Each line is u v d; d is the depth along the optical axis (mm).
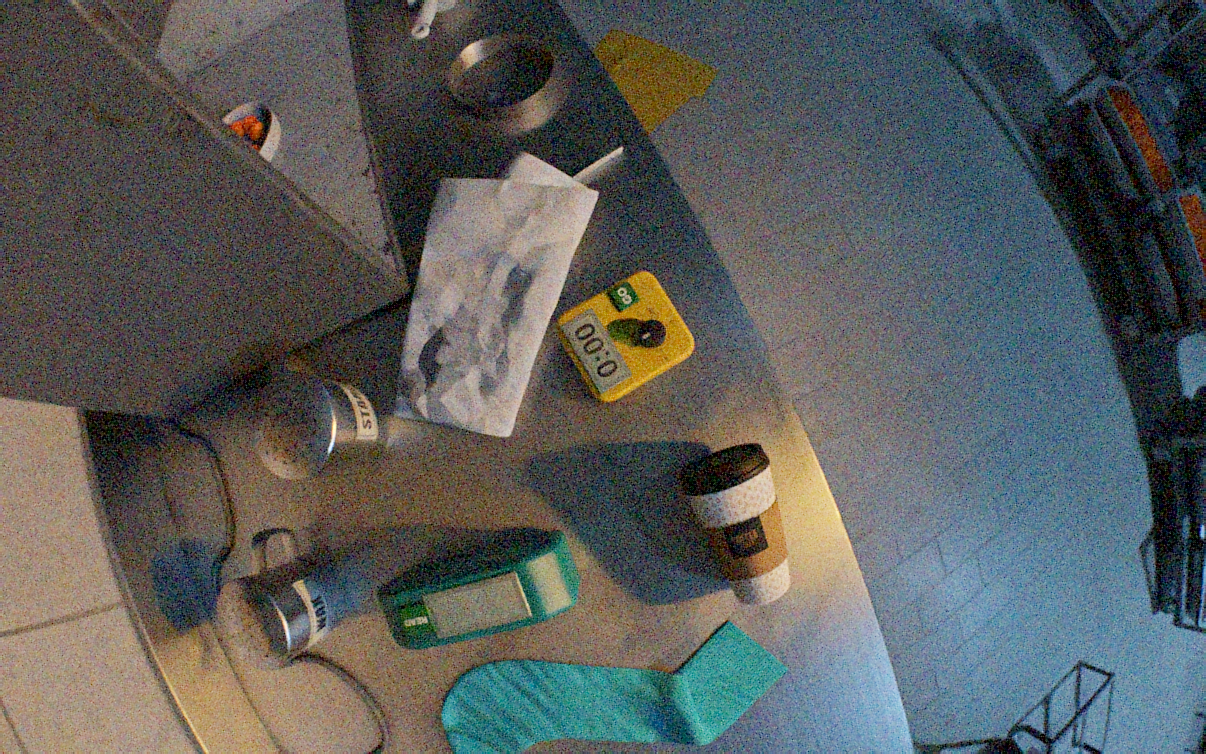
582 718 323
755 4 1474
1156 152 952
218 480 347
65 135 82
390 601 271
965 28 1503
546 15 418
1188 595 894
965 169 1374
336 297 313
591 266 377
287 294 275
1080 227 1353
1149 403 1239
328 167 367
